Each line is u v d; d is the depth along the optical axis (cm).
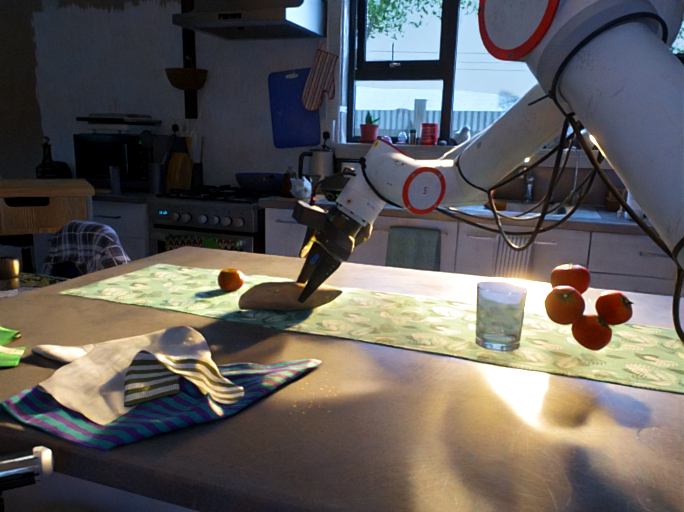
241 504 52.7
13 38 367.4
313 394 71.7
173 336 80.4
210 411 63.6
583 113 52.4
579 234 219.1
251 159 327.4
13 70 372.6
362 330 95.5
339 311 105.4
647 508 51.2
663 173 45.1
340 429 63.4
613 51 49.6
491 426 64.9
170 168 315.1
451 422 65.6
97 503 101.6
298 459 57.3
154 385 68.5
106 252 176.7
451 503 51.1
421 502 51.1
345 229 101.5
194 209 278.0
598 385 76.7
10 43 369.0
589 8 50.7
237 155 330.0
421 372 79.3
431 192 91.5
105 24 342.2
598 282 220.2
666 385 77.1
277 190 303.9
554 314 80.9
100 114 318.4
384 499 51.4
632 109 47.5
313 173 297.1
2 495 111.2
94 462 58.1
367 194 99.6
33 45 363.2
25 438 61.0
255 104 319.7
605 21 50.3
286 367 77.7
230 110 325.7
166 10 326.6
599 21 50.4
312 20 278.8
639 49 48.9
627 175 48.6
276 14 253.5
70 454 59.0
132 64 341.4
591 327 78.5
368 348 87.7
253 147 325.5
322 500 51.0
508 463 57.6
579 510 50.6
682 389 76.0
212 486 53.6
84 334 90.5
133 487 56.9
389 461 57.4
